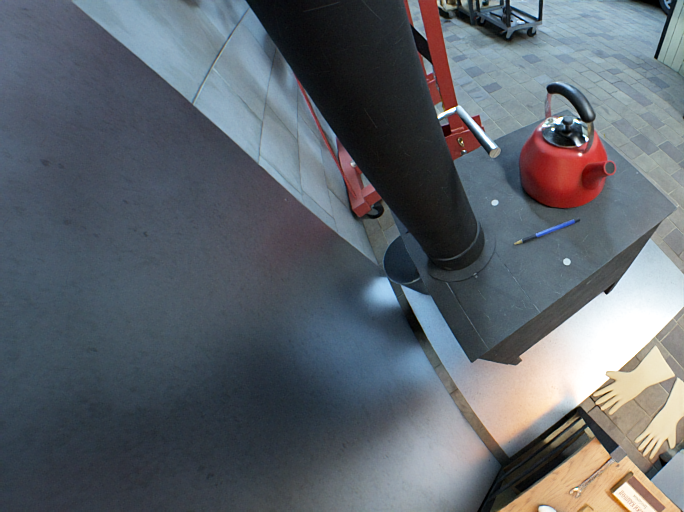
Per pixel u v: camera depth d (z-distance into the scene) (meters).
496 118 1.568
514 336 0.526
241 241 0.272
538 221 0.543
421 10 0.610
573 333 1.072
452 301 0.449
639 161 1.548
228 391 0.156
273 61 0.648
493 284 0.474
